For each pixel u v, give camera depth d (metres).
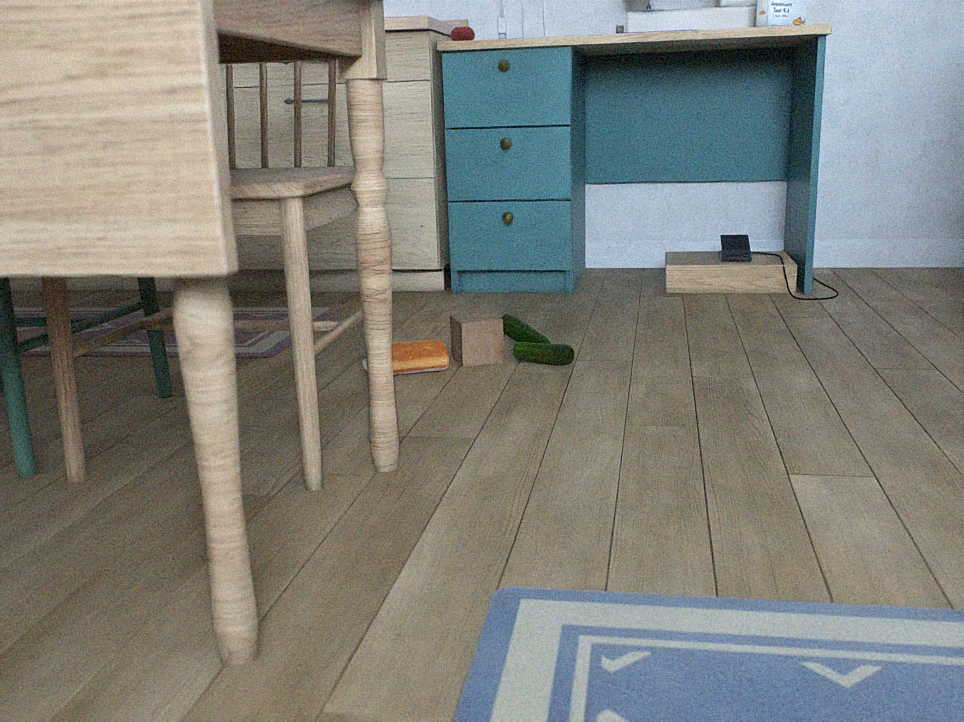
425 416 1.760
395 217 2.917
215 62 0.754
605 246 3.368
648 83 3.187
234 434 0.911
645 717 0.855
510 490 1.399
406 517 1.316
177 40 0.737
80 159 0.777
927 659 0.931
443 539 1.243
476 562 1.176
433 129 2.848
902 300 2.670
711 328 2.398
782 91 3.119
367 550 1.218
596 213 3.359
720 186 3.260
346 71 1.329
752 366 2.032
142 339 2.445
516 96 2.780
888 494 1.343
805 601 1.059
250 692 0.922
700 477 1.426
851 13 3.053
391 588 1.122
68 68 0.759
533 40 2.722
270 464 1.537
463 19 3.255
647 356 2.143
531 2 3.220
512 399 1.849
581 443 1.590
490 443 1.603
